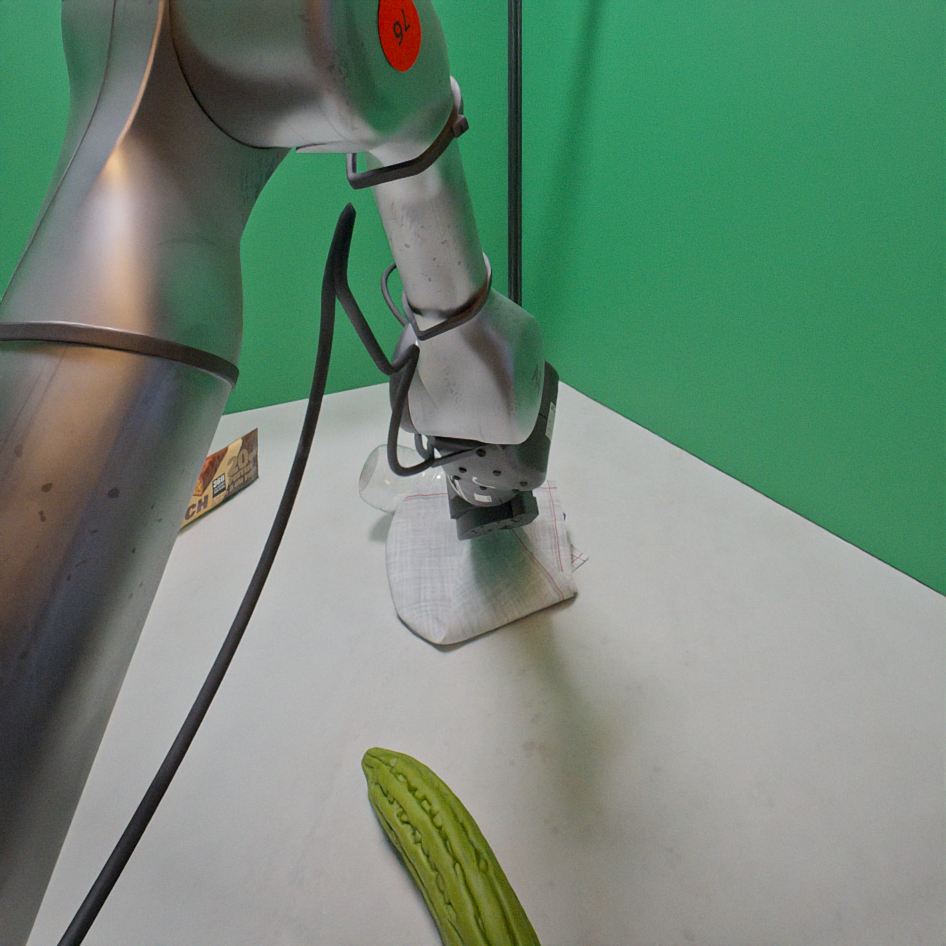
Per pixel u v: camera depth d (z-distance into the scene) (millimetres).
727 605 544
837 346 641
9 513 100
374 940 312
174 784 388
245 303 948
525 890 333
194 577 578
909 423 580
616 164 942
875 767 400
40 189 813
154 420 116
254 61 147
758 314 724
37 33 808
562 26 1061
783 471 698
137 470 112
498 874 311
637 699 450
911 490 580
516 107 1179
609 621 525
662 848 353
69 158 137
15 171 799
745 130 737
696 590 562
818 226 657
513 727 428
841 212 635
